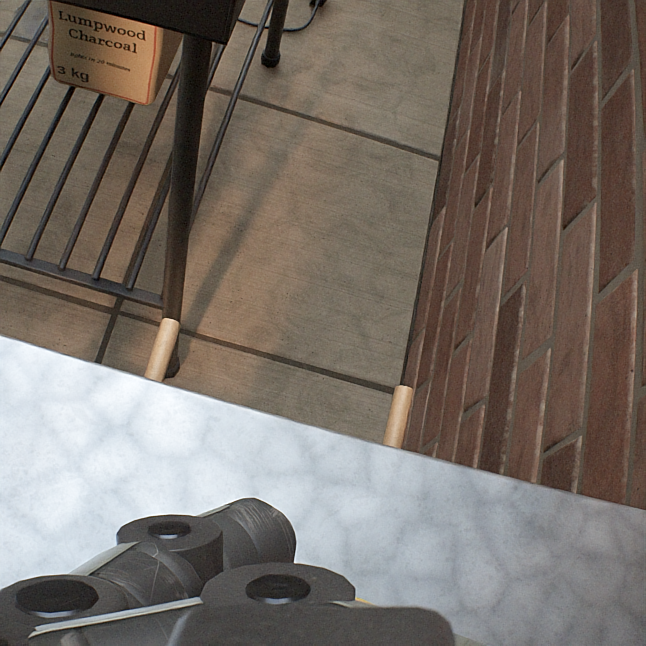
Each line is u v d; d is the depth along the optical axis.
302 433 0.305
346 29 1.569
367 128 1.475
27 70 1.373
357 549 0.292
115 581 0.120
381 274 1.358
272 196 1.373
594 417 0.616
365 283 1.344
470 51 1.497
